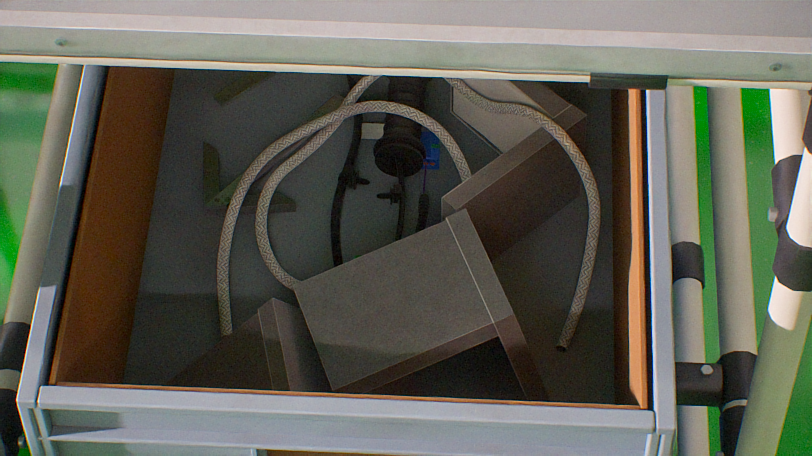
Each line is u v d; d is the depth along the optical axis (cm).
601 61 108.1
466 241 140.3
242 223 157.9
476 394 148.1
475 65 108.9
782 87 110.7
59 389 124.1
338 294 140.4
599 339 151.0
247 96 166.0
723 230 159.6
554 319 152.1
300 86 166.6
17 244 215.5
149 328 151.9
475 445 126.1
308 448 126.2
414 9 109.0
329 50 108.6
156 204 159.1
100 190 137.3
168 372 149.5
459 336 136.4
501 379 148.9
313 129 160.7
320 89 166.4
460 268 139.4
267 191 157.4
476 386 148.5
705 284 211.7
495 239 153.6
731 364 151.4
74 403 123.6
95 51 109.6
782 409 135.9
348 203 159.1
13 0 109.6
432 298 138.5
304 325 141.5
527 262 155.4
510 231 154.5
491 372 149.3
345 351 137.8
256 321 141.2
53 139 165.5
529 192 152.9
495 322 136.3
